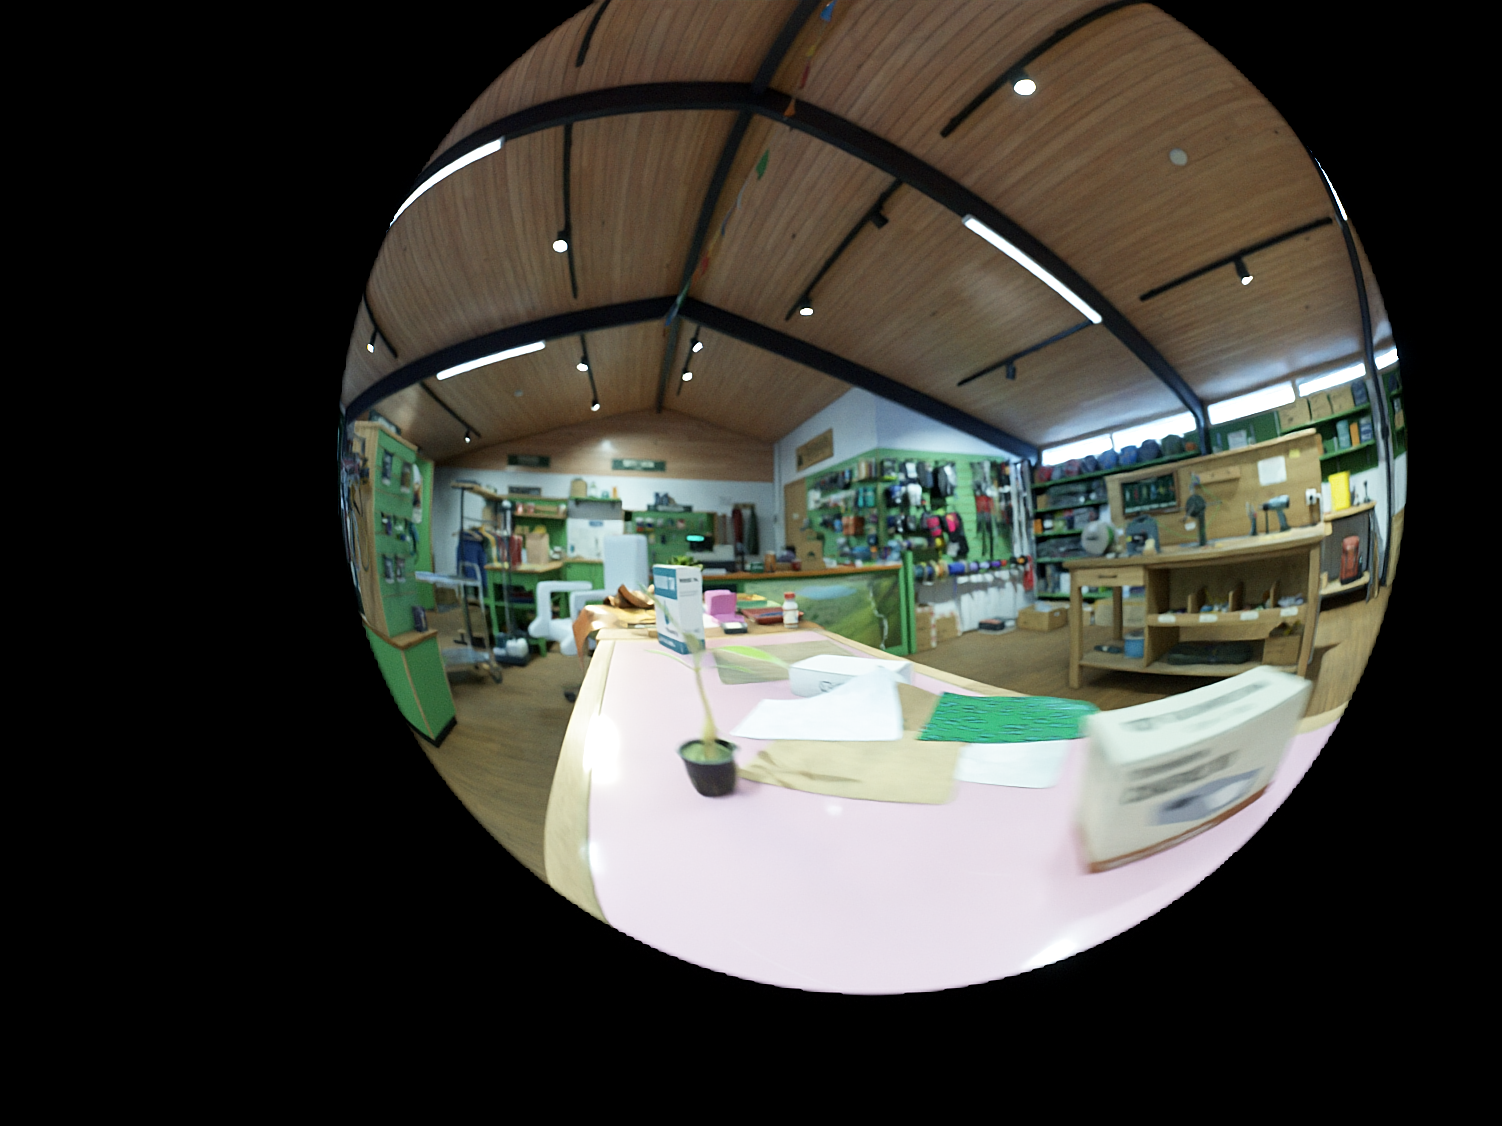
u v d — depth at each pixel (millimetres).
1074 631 2571
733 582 3347
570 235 2142
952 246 2753
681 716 446
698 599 804
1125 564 2278
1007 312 3304
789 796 286
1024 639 4077
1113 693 2232
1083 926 80
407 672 734
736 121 1815
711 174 2322
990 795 270
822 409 5897
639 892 116
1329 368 2213
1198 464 2432
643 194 2234
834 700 502
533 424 5296
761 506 7485
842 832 233
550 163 1519
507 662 2482
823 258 3099
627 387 5543
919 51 1401
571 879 91
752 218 2753
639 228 2565
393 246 847
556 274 2572
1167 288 2451
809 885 166
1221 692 184
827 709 488
